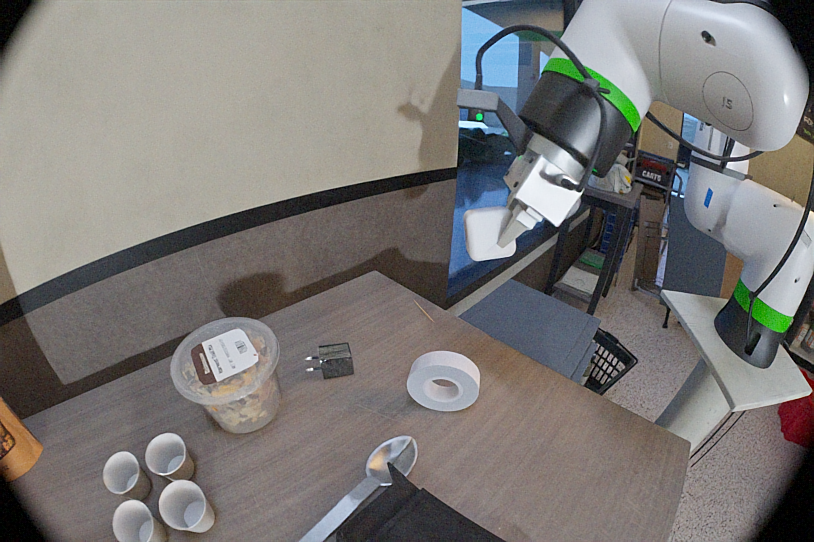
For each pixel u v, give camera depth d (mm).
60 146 189
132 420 233
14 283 170
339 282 600
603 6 153
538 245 1525
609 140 194
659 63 134
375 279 541
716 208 313
